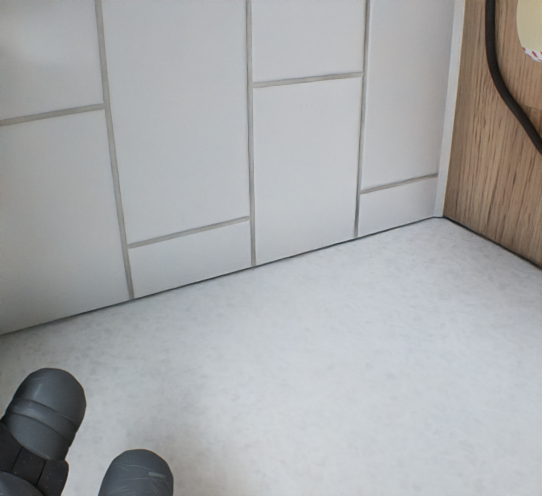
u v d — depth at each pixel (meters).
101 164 0.269
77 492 0.195
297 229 0.346
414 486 0.199
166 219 0.299
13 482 0.107
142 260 0.302
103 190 0.275
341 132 0.333
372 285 0.326
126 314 0.300
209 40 0.271
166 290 0.322
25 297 0.276
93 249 0.285
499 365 0.260
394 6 0.315
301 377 0.256
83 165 0.265
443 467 0.207
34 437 0.118
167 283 0.315
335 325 0.292
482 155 0.356
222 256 0.327
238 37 0.277
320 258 0.355
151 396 0.244
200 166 0.297
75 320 0.294
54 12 0.229
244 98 0.293
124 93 0.261
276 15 0.282
